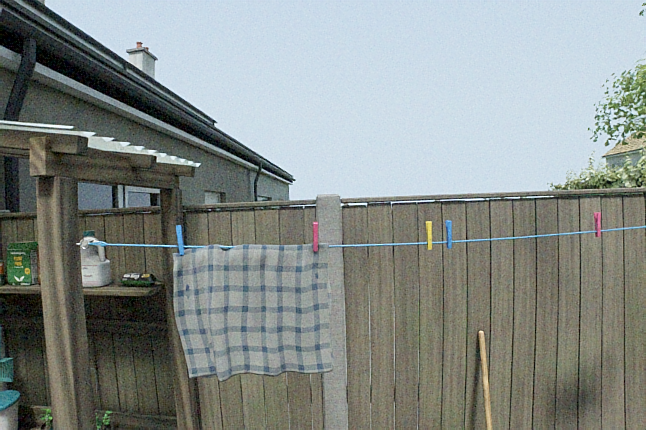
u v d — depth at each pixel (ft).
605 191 4.560
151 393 5.116
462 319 4.776
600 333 4.613
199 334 2.871
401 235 4.824
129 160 3.706
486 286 4.741
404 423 4.832
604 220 4.608
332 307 4.826
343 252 4.898
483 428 4.748
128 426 4.990
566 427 4.660
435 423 4.796
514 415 4.715
